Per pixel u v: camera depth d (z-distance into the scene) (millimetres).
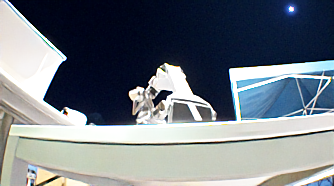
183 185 523
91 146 180
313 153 135
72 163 174
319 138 140
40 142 194
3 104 244
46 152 186
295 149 142
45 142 192
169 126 173
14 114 282
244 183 513
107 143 182
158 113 941
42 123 320
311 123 147
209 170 150
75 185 4467
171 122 377
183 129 170
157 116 950
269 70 2487
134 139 173
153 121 957
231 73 2665
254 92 3338
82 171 172
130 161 166
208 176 148
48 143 191
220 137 160
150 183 509
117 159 169
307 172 250
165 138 169
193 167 154
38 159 183
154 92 985
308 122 148
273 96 3856
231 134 159
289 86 4082
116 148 174
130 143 176
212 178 152
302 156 137
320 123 144
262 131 155
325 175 1696
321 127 142
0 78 229
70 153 180
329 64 2176
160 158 163
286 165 138
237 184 528
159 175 156
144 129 176
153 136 172
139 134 175
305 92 4016
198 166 154
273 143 149
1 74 231
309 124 147
